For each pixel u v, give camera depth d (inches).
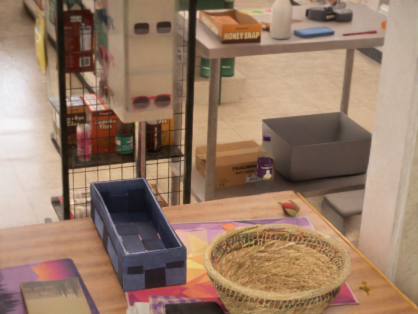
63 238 75.56
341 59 245.53
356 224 161.06
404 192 70.15
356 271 73.62
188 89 136.50
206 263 65.16
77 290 67.66
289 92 219.89
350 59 162.84
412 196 70.64
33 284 67.81
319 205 166.85
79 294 67.20
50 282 68.34
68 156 133.80
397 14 66.78
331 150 153.63
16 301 66.75
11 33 248.72
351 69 163.84
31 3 255.92
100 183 77.77
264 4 292.12
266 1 295.64
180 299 66.10
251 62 238.66
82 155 135.27
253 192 149.82
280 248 71.14
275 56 244.44
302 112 208.46
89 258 72.95
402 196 70.35
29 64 226.83
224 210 81.77
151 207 77.81
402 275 73.92
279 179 154.88
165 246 74.66
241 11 151.10
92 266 71.89
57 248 74.05
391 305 69.42
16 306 66.18
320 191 152.42
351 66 163.53
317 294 62.64
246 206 82.73
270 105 211.26
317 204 167.16
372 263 74.99
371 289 71.27
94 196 75.61
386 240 72.46
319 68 237.58
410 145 68.46
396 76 67.99
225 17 143.94
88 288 69.02
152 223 78.39
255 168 151.87
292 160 151.69
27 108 200.66
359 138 160.88
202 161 153.21
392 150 69.87
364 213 75.10
